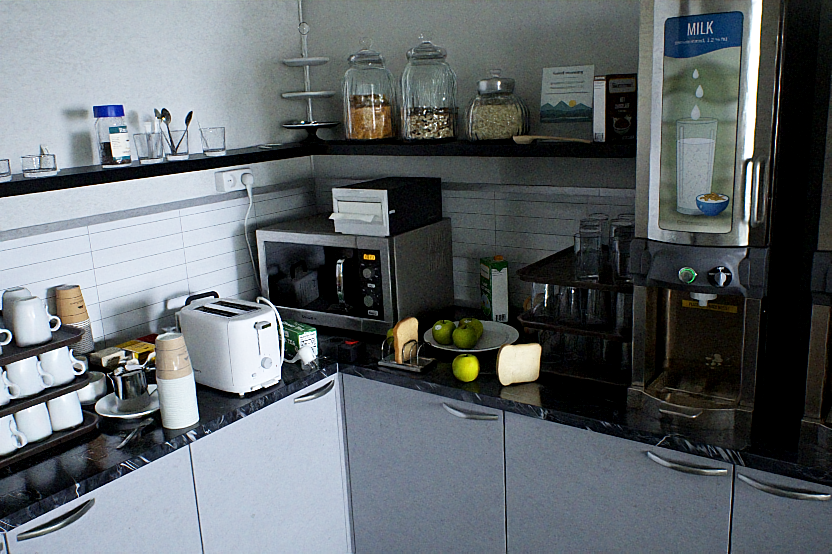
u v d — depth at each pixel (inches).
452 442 73.20
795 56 58.71
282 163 102.94
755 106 54.52
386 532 81.52
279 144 97.15
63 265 78.60
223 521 69.34
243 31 95.16
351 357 79.06
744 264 56.88
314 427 78.30
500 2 85.40
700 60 54.75
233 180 94.87
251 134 97.94
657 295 65.02
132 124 83.81
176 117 88.38
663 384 68.03
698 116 55.69
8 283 74.18
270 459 73.50
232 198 95.84
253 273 100.25
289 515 76.55
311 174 107.76
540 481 68.09
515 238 90.67
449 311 95.68
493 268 87.67
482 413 70.26
